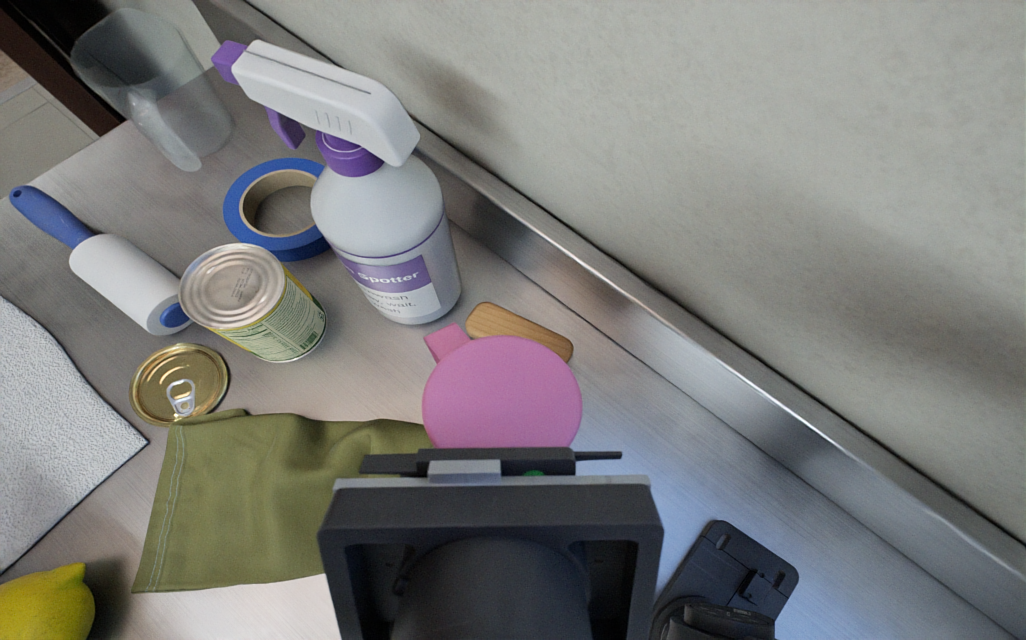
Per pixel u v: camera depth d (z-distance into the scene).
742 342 0.399
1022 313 0.227
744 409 0.424
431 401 0.223
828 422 0.377
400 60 0.412
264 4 0.501
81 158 0.565
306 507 0.436
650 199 0.338
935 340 0.271
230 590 0.424
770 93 0.226
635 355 0.491
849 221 0.249
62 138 1.658
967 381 0.278
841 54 0.195
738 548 0.430
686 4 0.220
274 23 0.503
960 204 0.208
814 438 0.383
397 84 0.447
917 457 0.363
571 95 0.311
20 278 0.516
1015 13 0.154
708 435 0.471
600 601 0.194
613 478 0.178
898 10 0.173
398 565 0.184
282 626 0.415
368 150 0.287
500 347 0.233
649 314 0.406
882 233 0.243
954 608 0.425
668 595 0.417
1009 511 0.341
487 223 0.482
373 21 0.394
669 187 0.317
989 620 0.423
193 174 0.560
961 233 0.217
